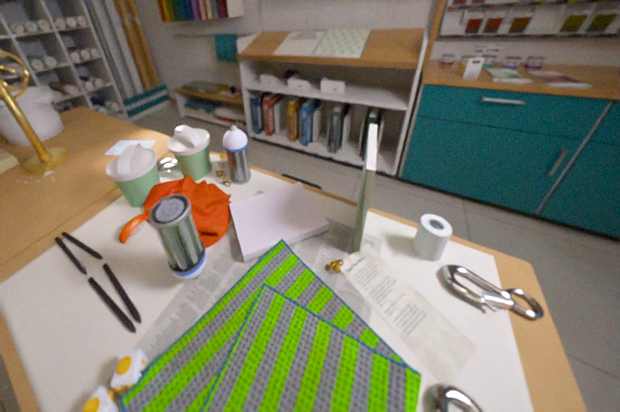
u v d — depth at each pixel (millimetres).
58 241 519
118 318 384
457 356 308
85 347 354
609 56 1110
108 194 653
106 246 506
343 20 1678
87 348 353
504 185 1236
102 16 2532
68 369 334
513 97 1068
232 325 358
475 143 1226
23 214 615
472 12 1299
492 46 1313
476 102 1150
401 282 390
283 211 511
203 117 2702
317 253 447
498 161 1205
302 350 324
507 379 287
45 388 318
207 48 2536
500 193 1263
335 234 479
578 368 793
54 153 834
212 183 646
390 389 282
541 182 1146
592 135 990
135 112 2967
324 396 285
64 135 1015
